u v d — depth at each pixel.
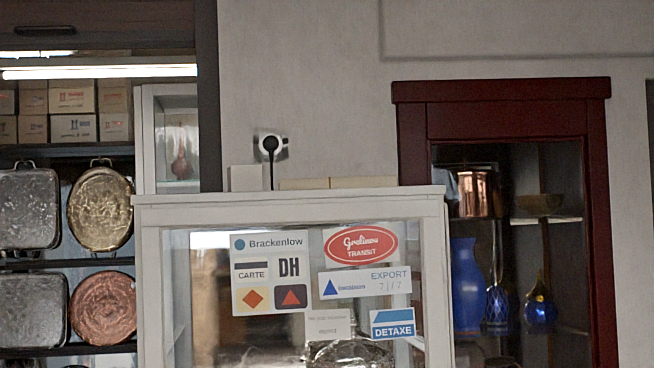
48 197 4.039
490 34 2.063
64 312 3.991
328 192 1.561
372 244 1.553
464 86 2.019
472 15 2.061
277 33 2.017
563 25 2.080
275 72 2.012
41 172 4.049
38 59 3.634
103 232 4.039
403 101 2.005
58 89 3.906
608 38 2.088
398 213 1.554
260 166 1.764
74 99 3.908
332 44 2.028
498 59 2.061
